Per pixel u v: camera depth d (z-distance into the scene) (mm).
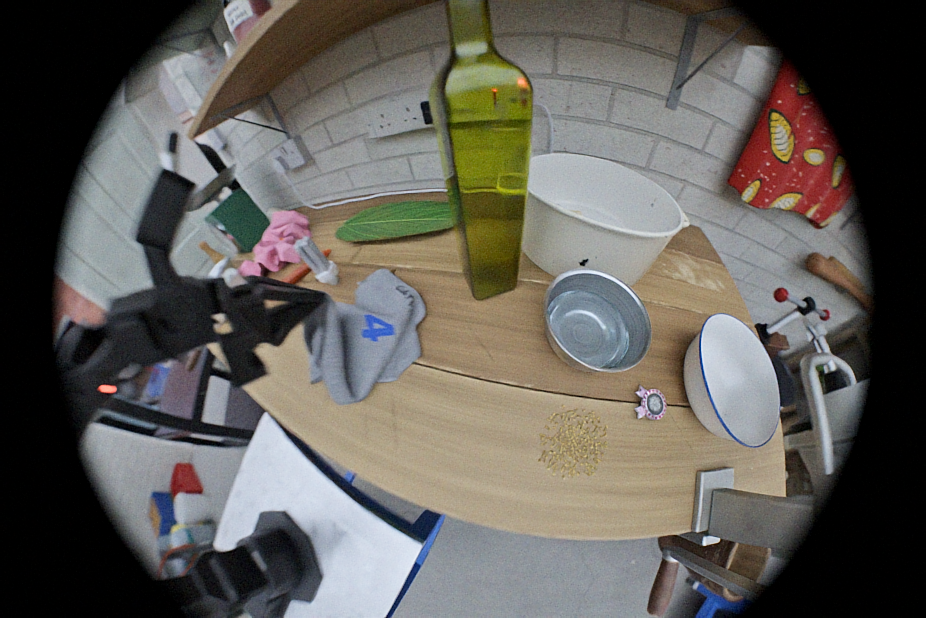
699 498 91
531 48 183
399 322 228
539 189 346
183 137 410
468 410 200
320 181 520
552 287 202
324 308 199
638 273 218
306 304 171
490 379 216
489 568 536
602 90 205
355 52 209
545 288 270
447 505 149
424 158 420
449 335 250
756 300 355
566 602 368
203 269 831
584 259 219
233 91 143
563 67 196
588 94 221
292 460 287
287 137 377
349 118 342
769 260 244
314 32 119
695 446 128
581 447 162
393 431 194
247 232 478
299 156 409
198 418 411
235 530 175
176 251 617
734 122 116
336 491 258
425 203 438
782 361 358
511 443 176
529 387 206
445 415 199
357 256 365
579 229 194
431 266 319
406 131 365
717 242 317
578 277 213
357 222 442
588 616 289
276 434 317
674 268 260
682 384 169
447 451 179
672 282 246
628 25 96
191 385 475
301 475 271
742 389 126
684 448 131
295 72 225
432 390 216
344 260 366
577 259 225
